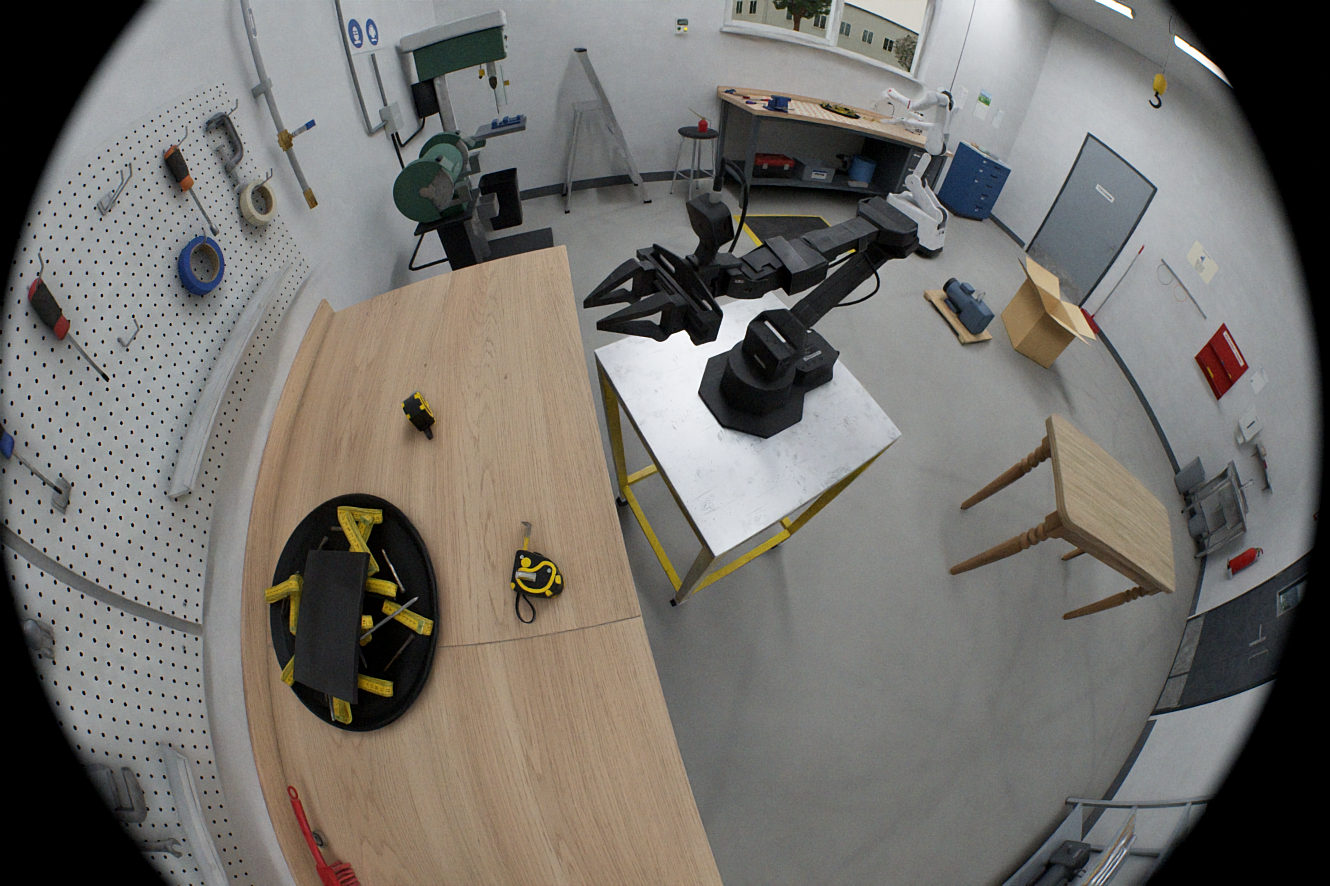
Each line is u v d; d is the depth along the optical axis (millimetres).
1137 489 696
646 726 397
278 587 394
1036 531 847
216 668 238
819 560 1380
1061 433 829
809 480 622
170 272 229
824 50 2059
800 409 688
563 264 874
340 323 789
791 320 583
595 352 763
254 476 478
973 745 875
